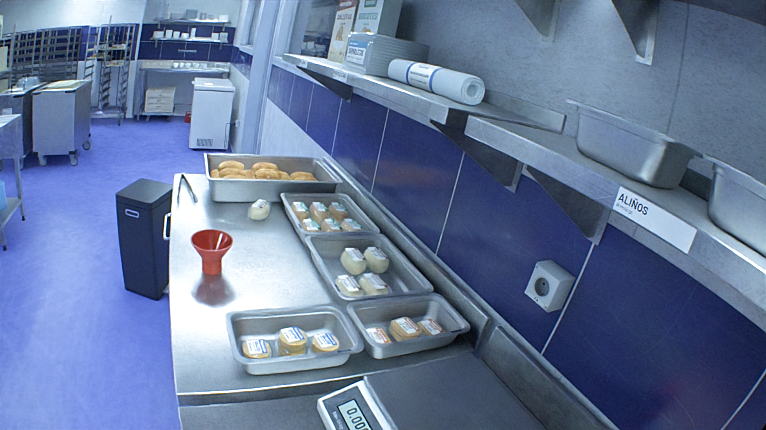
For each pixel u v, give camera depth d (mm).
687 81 481
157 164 4088
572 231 730
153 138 4956
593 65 663
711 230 271
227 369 715
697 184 473
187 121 6040
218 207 1381
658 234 308
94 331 1676
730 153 419
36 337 1432
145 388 1486
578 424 624
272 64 3150
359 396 654
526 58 824
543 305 730
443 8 1093
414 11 1235
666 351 513
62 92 3092
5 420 892
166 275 2164
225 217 1322
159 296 2092
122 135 4850
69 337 1555
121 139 4679
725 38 391
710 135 452
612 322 629
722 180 281
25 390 1111
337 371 787
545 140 505
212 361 723
